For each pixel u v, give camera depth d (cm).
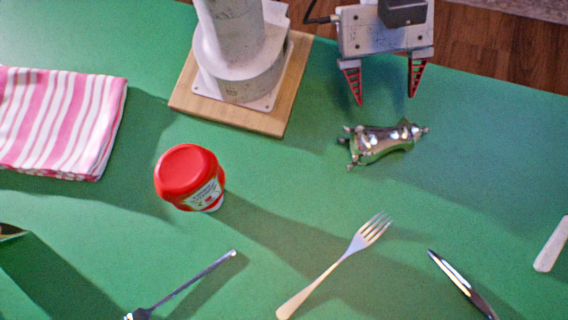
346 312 52.1
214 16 43.6
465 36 150.9
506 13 153.7
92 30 66.1
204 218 56.2
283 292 53.0
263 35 51.5
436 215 55.8
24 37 66.0
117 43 65.3
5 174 58.7
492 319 50.3
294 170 58.1
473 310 51.9
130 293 53.3
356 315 52.0
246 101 58.7
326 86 62.2
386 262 53.9
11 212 57.0
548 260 52.5
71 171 55.7
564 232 53.7
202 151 43.1
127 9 67.3
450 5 155.3
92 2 67.9
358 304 52.4
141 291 53.4
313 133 59.8
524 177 57.2
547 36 150.2
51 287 53.7
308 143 59.4
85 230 56.0
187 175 42.3
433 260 53.9
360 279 53.3
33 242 55.6
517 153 58.3
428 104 61.0
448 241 54.7
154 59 64.2
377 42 48.9
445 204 56.2
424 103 61.0
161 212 56.6
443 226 55.3
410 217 55.7
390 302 52.4
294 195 57.0
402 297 52.6
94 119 59.8
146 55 64.5
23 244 55.6
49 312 52.8
